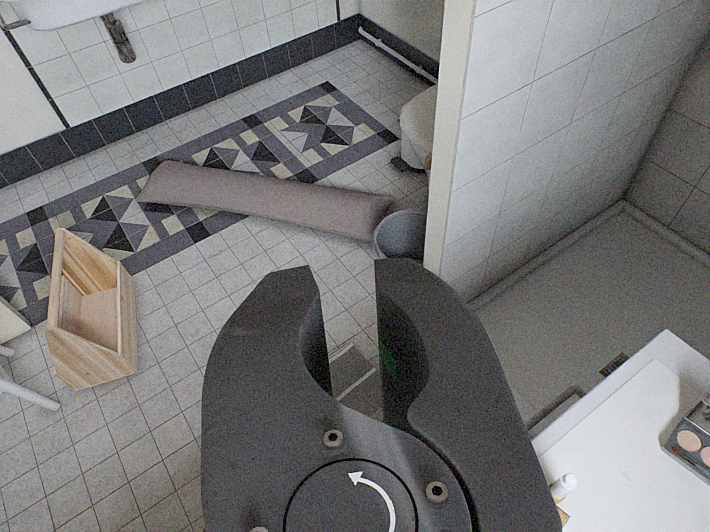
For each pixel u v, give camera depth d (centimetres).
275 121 244.8
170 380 162.4
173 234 202.2
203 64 242.9
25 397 148.9
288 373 11.6
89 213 212.5
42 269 194.8
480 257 147.0
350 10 272.6
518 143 116.4
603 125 137.6
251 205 197.6
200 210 209.8
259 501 9.0
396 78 261.5
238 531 8.6
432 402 10.7
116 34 182.3
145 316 178.4
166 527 135.7
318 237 196.6
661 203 177.3
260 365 11.9
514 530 8.3
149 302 182.1
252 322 13.7
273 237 198.0
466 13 82.4
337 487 9.2
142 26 216.2
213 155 231.5
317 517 8.7
